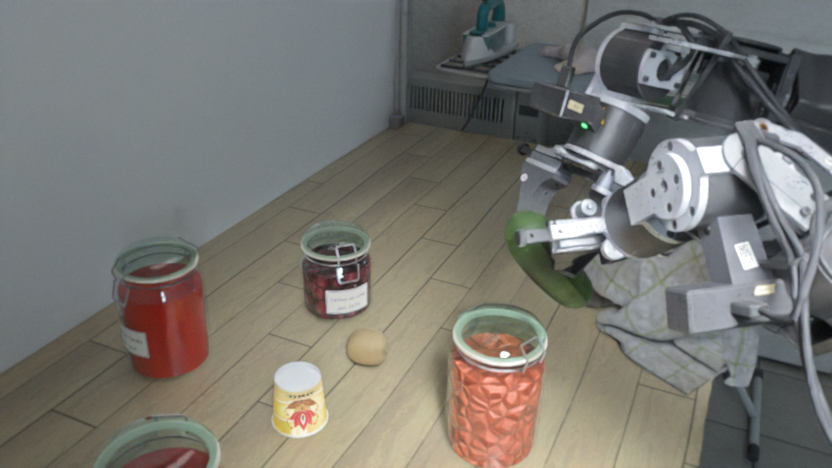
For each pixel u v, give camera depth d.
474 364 0.693
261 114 1.223
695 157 0.416
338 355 0.906
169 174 1.048
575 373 0.887
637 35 0.634
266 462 0.743
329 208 1.289
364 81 1.536
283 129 1.294
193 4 1.020
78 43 0.858
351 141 1.539
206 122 1.099
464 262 1.127
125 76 0.935
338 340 0.935
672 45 0.615
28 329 0.879
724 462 1.801
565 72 0.609
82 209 0.916
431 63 2.312
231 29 1.106
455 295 1.040
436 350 0.921
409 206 1.305
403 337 0.945
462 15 2.205
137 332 0.818
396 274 1.089
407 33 1.610
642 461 0.758
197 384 0.849
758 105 0.652
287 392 0.757
